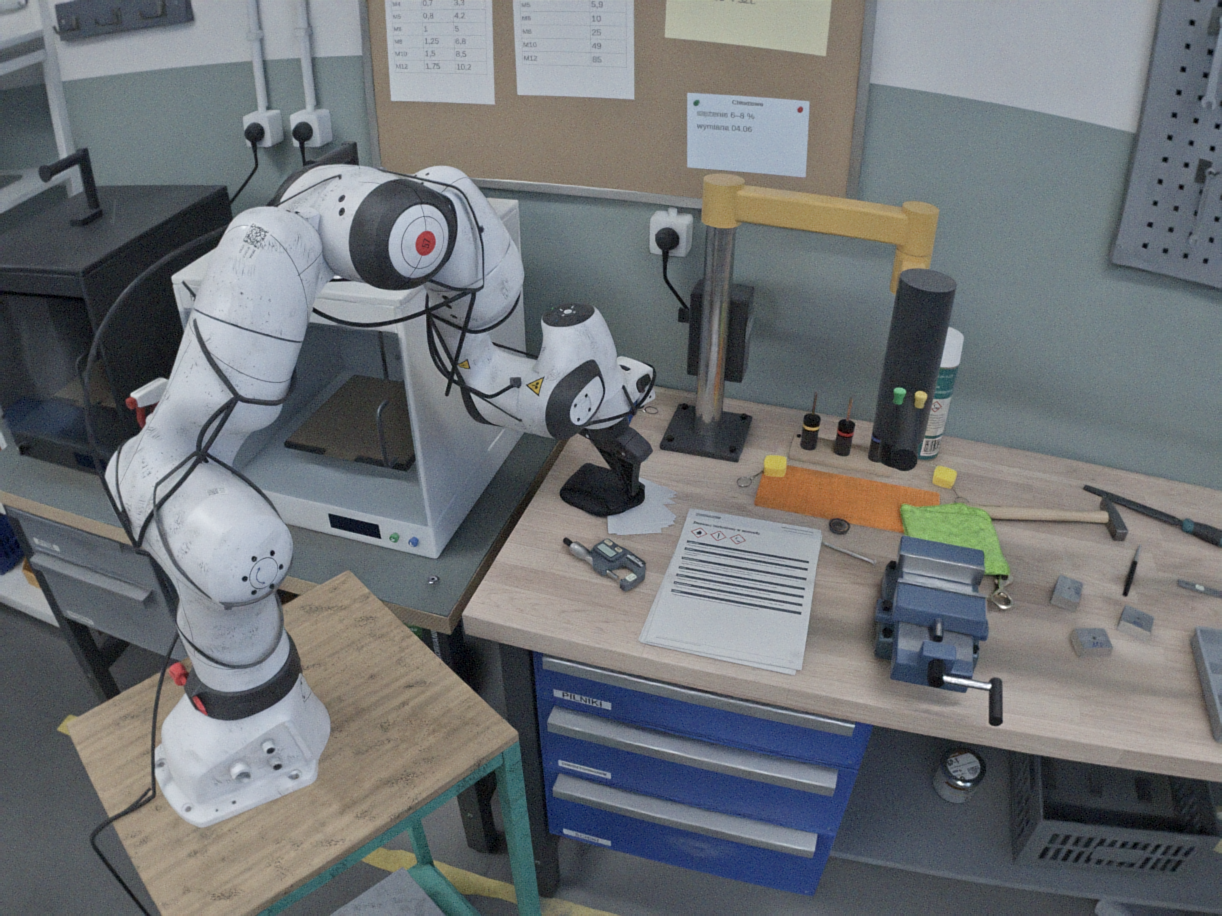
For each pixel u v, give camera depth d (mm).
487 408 1164
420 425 1300
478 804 1732
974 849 1635
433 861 1841
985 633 1129
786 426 1624
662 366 1719
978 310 1461
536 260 1665
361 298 1186
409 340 1217
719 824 1376
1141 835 1456
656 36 1344
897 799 1745
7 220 2016
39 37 1621
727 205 1312
